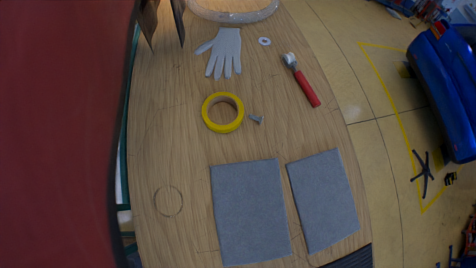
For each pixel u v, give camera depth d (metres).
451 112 0.897
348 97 1.519
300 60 0.527
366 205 0.377
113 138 0.080
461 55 0.660
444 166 1.259
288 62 0.485
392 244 1.025
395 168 1.287
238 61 0.500
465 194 1.137
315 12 2.007
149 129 0.425
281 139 0.432
